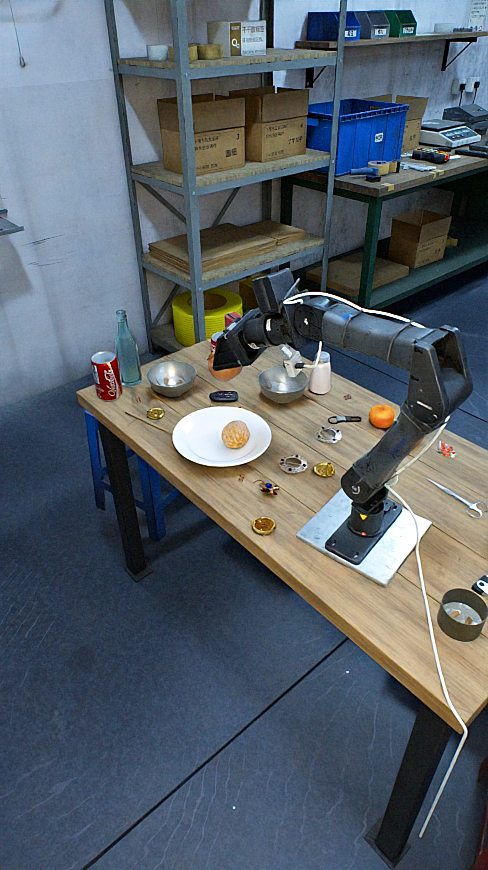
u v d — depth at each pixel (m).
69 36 2.285
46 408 2.814
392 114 3.049
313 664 1.698
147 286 3.041
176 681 1.662
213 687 1.646
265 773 1.459
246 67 2.293
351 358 3.173
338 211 3.777
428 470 1.280
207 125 2.412
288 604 1.870
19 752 1.510
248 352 1.102
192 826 1.367
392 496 1.214
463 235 4.190
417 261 3.661
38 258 2.605
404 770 1.085
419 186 3.022
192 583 1.944
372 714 1.576
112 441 1.629
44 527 2.166
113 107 2.522
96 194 2.649
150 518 2.055
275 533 1.134
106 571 1.992
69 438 2.614
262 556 1.112
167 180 2.465
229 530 1.179
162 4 2.463
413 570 1.055
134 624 1.818
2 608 1.875
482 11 3.821
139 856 1.320
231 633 1.787
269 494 1.225
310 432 1.400
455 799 1.404
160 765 1.478
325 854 1.318
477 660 0.909
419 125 3.459
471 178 3.877
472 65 4.006
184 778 1.452
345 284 3.369
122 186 2.714
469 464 1.294
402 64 3.558
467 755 1.486
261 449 1.292
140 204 2.817
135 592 1.918
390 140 3.130
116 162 2.643
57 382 2.961
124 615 1.846
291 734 1.536
